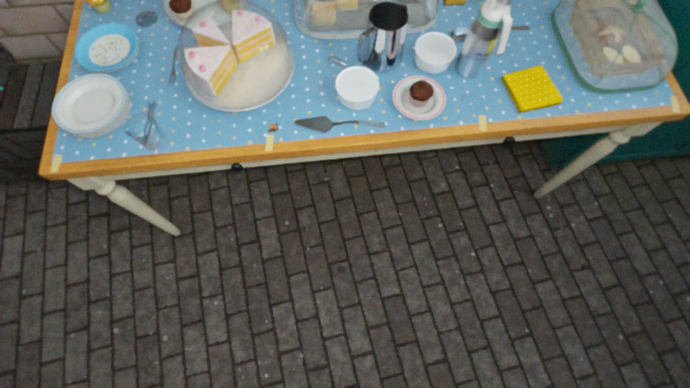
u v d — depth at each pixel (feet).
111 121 3.151
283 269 5.316
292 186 5.801
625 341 4.977
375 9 3.218
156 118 3.340
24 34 4.691
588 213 5.657
